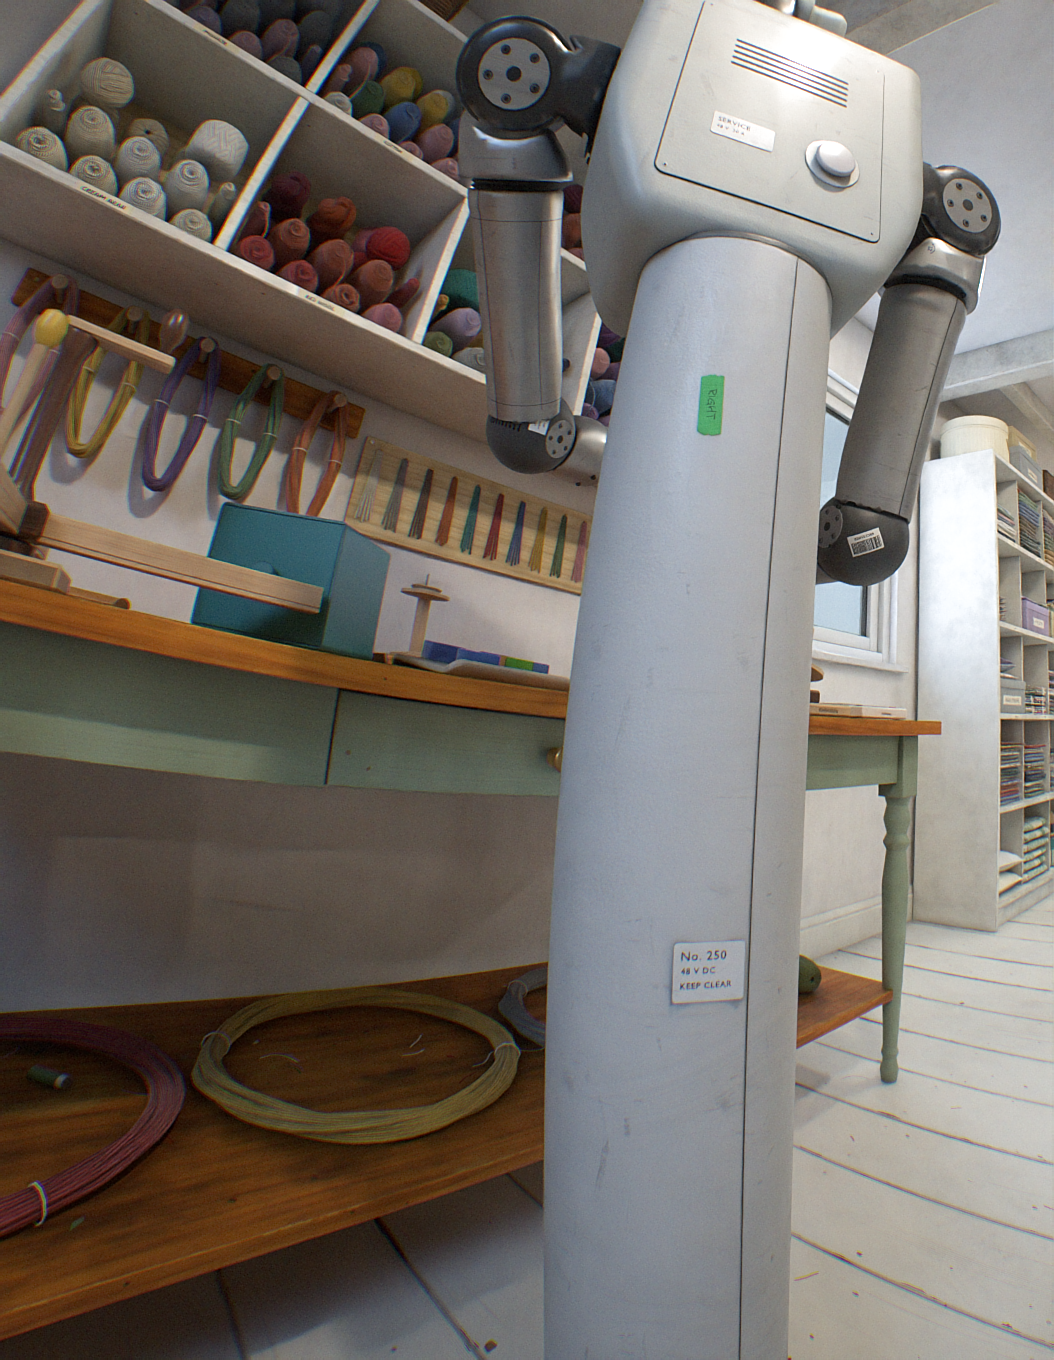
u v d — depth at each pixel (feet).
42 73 1.717
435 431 4.037
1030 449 10.854
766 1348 0.762
